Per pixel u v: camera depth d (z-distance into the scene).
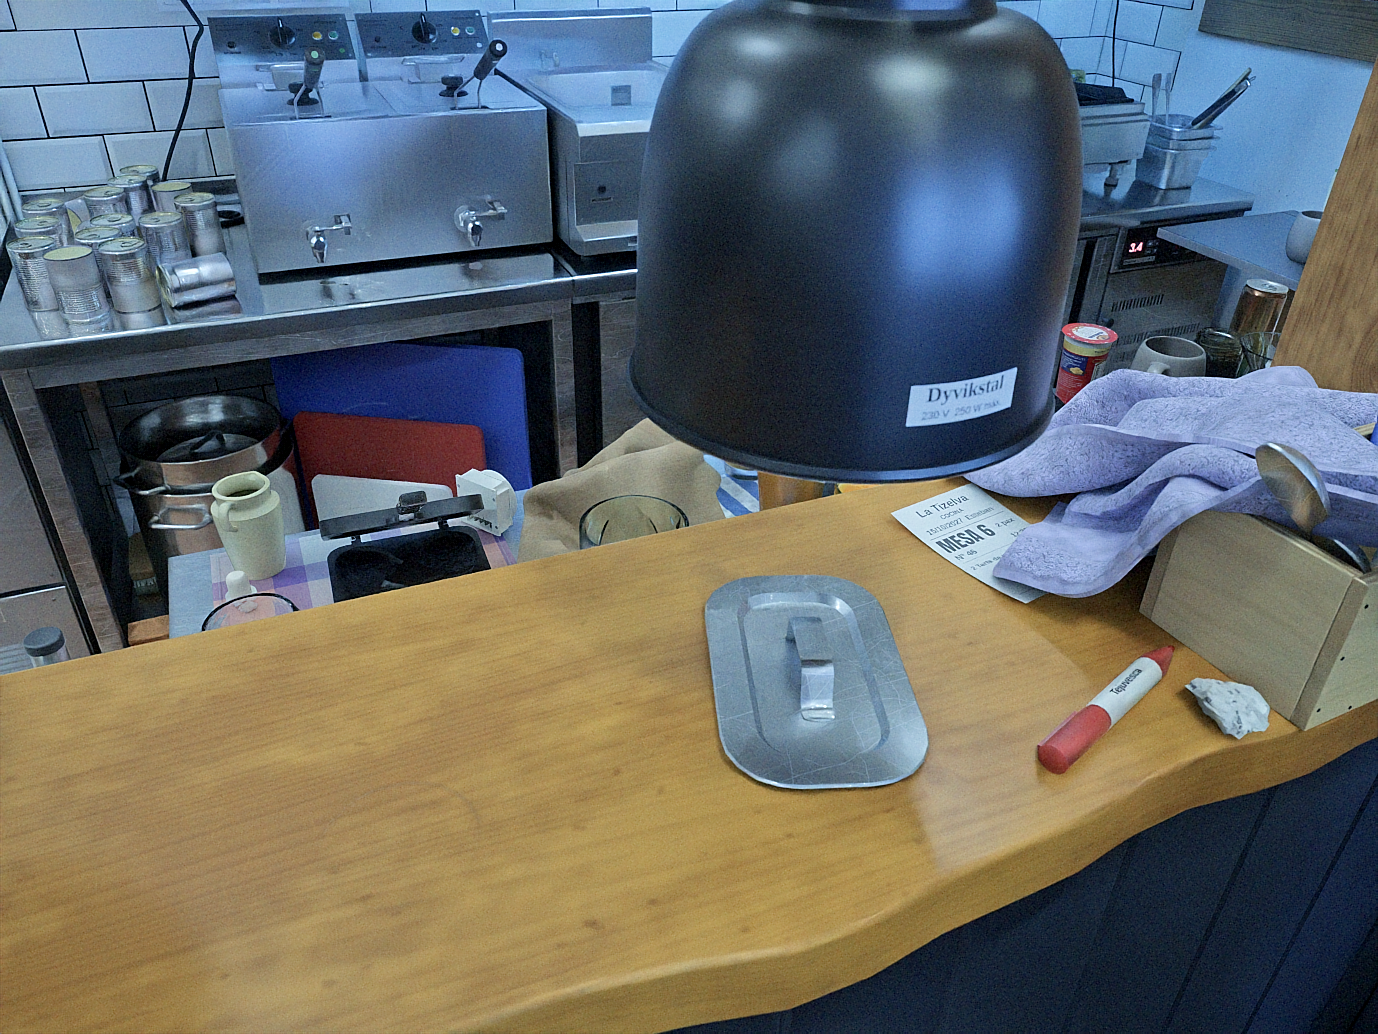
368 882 0.459
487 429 2.148
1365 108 0.781
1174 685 0.582
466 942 0.435
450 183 1.992
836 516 0.724
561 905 0.451
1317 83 2.526
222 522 0.997
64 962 0.423
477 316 1.974
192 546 2.008
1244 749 0.546
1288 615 0.545
